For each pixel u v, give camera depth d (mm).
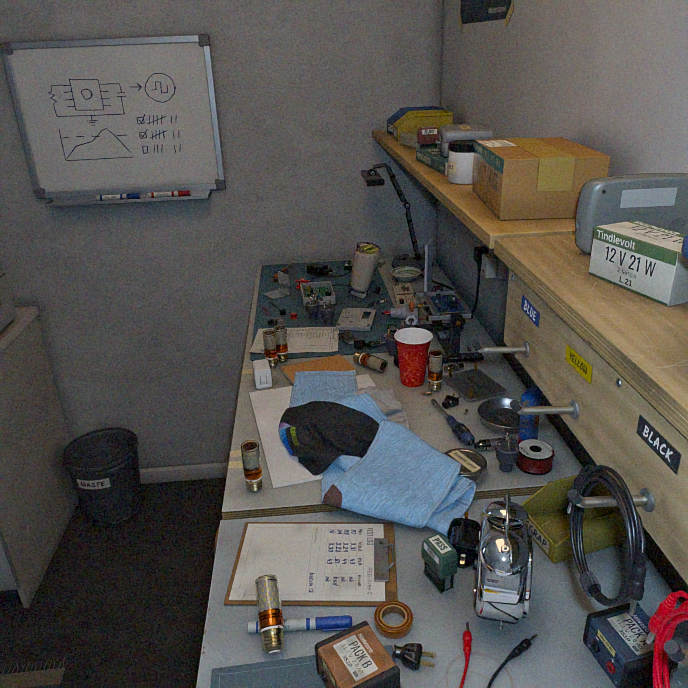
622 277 611
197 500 2344
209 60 1833
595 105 951
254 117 1924
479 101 1539
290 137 1958
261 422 1187
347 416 1137
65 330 2167
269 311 1707
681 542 435
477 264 1525
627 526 444
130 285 2118
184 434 2383
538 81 1164
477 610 716
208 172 1971
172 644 1767
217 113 1911
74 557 2093
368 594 799
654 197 678
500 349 713
